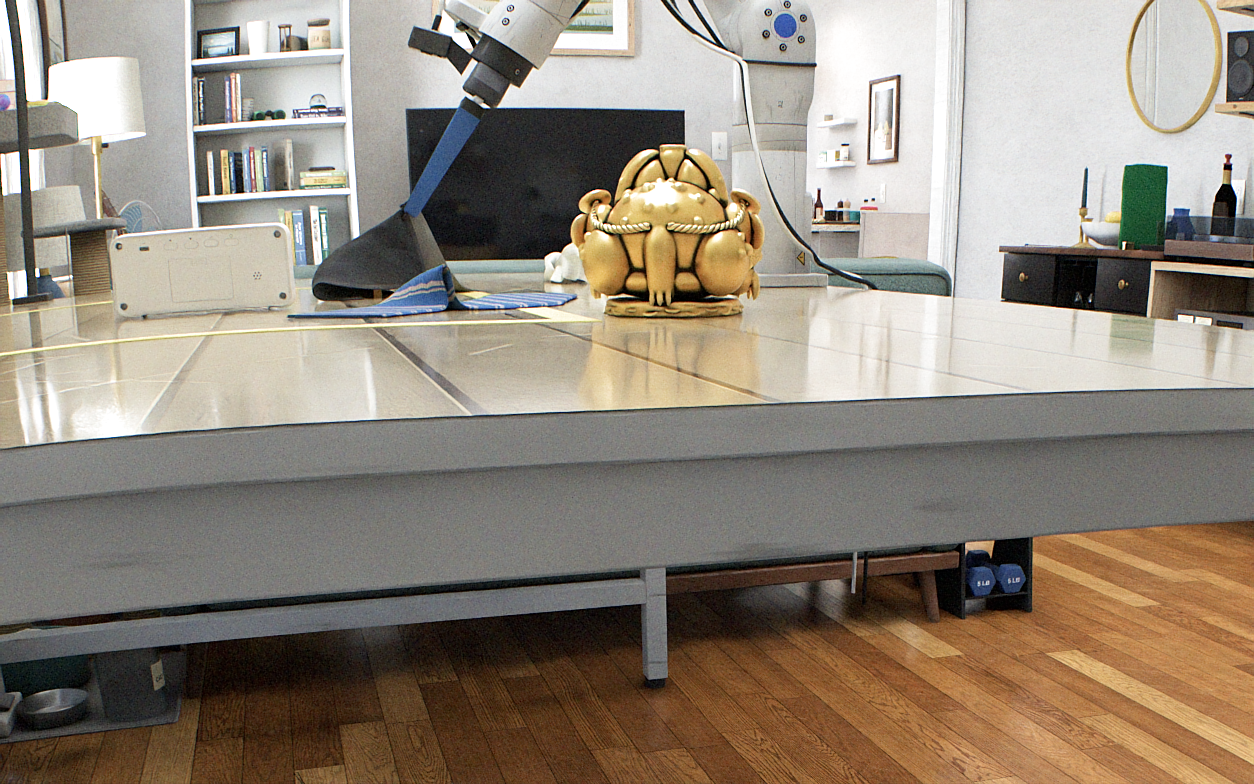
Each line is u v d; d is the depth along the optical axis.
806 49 1.427
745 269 0.927
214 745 2.221
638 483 0.459
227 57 4.283
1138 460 0.525
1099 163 4.682
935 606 2.917
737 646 2.766
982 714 2.368
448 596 2.314
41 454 0.382
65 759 2.162
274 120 4.438
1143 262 3.984
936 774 2.103
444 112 4.655
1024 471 0.510
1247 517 0.555
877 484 0.491
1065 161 4.886
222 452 0.401
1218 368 0.595
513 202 4.869
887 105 7.584
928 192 7.307
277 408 0.442
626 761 2.154
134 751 2.195
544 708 2.398
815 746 2.219
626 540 0.466
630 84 5.067
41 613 0.410
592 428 0.436
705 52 5.107
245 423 0.407
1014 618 2.966
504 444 0.429
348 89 4.470
